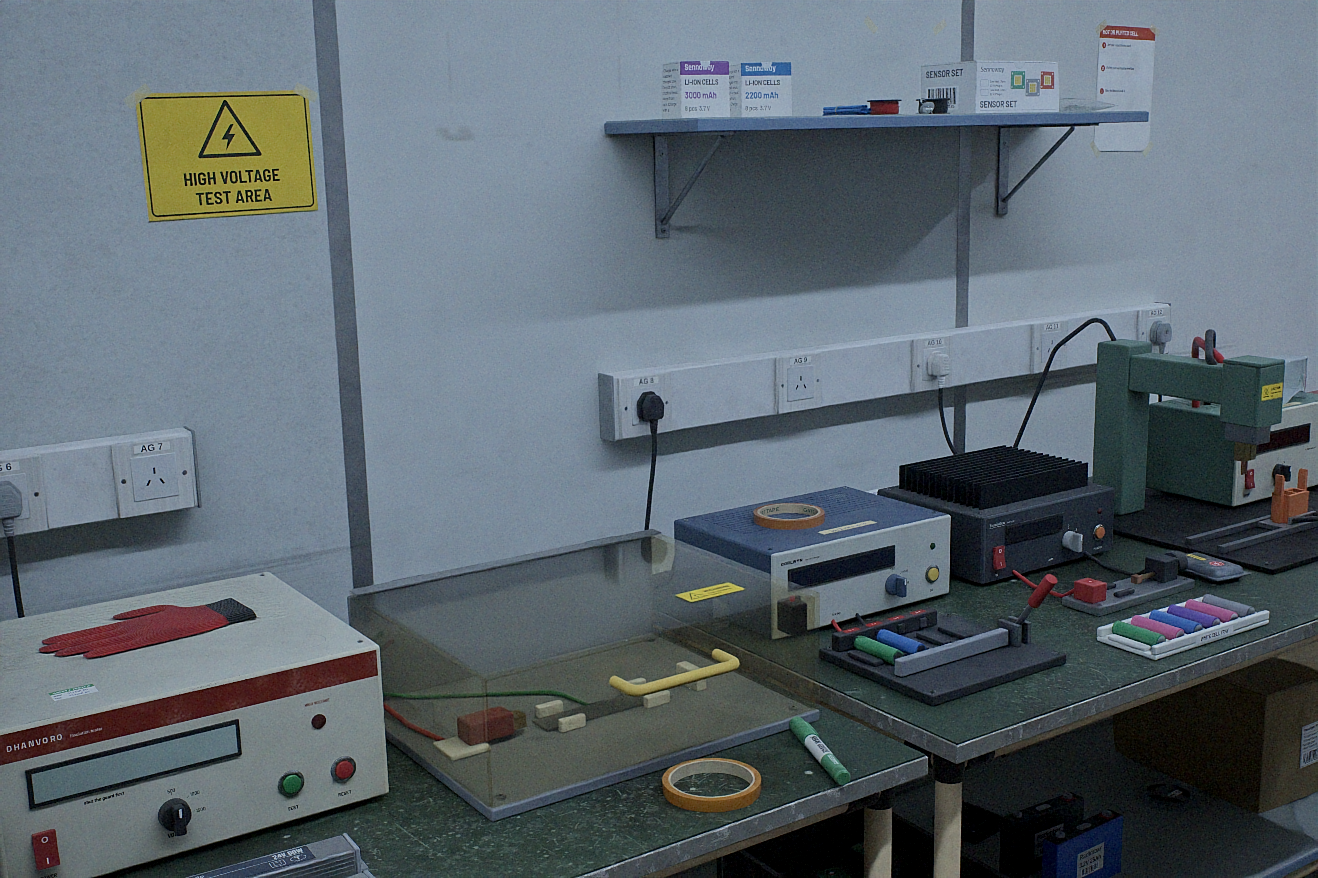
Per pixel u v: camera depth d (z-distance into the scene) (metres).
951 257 2.348
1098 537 2.072
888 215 2.257
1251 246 2.797
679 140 2.017
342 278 1.771
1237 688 2.289
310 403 1.774
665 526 2.109
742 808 1.338
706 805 1.330
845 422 2.275
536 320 1.934
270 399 1.745
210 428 1.709
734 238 2.097
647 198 2.002
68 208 1.583
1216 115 2.673
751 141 2.087
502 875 1.226
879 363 2.250
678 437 2.097
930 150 2.285
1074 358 2.506
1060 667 1.668
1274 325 2.880
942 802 1.521
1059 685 1.614
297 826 1.323
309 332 1.759
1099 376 2.275
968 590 1.955
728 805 1.332
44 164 1.562
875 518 1.889
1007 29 2.338
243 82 1.667
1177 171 2.635
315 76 1.713
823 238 2.191
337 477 1.809
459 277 1.860
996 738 1.499
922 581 1.889
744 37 2.051
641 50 1.959
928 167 2.289
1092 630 1.788
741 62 2.055
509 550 1.967
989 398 2.451
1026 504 2.000
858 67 2.176
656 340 2.048
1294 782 2.321
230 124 1.665
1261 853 2.166
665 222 2.010
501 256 1.889
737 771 1.404
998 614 1.855
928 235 2.312
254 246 1.705
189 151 1.644
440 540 1.905
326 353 1.776
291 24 1.688
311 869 1.208
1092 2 2.440
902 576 1.867
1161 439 2.386
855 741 1.479
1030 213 2.436
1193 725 2.373
